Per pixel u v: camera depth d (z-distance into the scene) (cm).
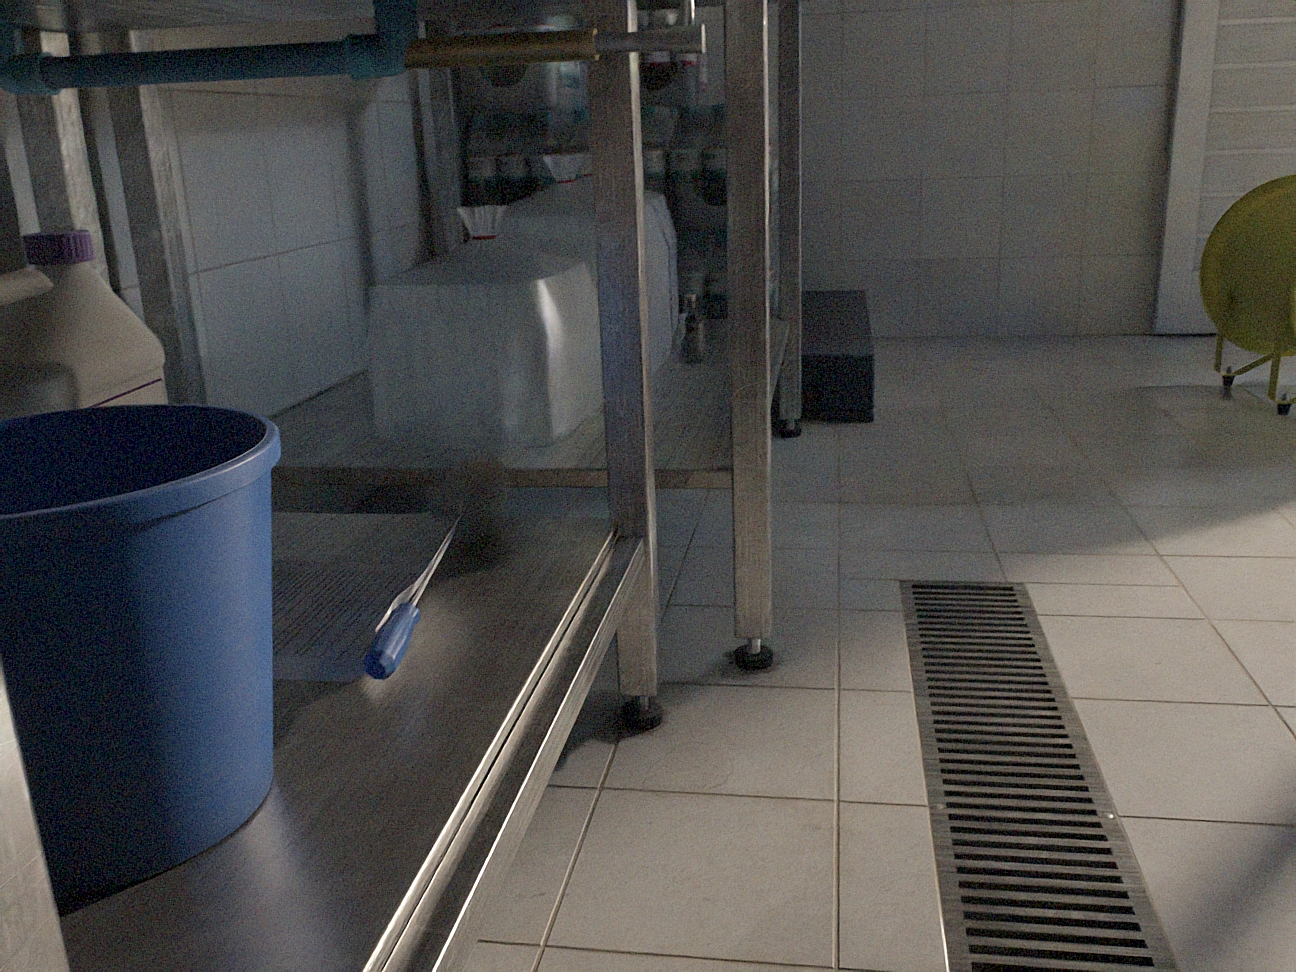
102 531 48.7
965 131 293.6
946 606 137.7
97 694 51.5
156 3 86.3
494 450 128.2
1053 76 286.7
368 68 91.0
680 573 150.2
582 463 121.7
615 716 113.8
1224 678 116.6
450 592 90.3
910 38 289.3
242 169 147.3
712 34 296.4
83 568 49.3
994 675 120.2
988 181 296.3
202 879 55.9
